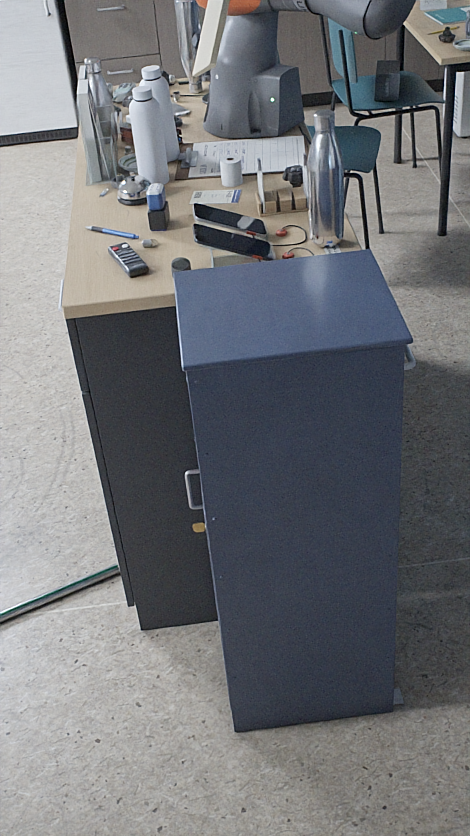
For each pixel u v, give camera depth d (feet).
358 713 6.966
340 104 17.463
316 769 6.684
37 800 6.668
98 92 7.824
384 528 5.871
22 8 15.710
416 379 10.344
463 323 11.171
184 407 6.514
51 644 7.783
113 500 7.012
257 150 7.690
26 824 6.530
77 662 7.612
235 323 5.298
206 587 7.583
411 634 7.566
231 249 5.992
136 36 16.177
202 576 7.505
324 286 5.549
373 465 5.558
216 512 5.659
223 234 6.122
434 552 8.260
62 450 9.843
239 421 5.272
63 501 9.197
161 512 7.064
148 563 7.364
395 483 5.658
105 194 7.262
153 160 7.170
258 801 6.525
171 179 7.392
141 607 7.648
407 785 6.532
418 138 15.847
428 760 6.670
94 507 9.091
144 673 7.471
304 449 5.436
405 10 6.682
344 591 6.175
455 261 12.382
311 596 6.173
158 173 7.240
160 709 7.190
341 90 13.576
